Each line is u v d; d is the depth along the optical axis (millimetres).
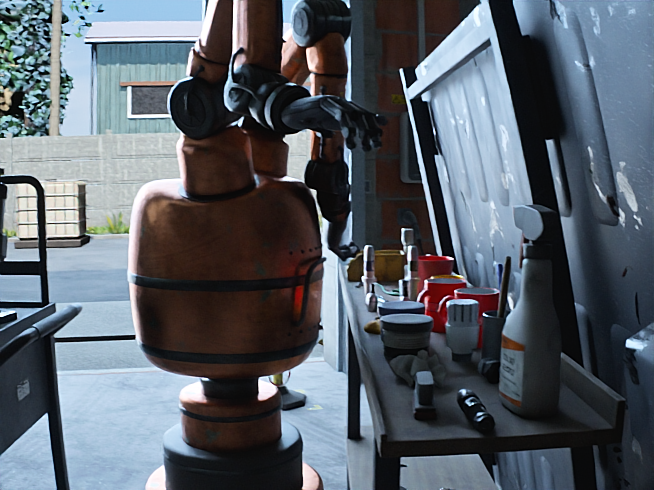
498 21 1022
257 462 1419
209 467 1407
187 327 1353
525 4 1018
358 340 1288
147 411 3558
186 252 1337
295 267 1383
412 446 814
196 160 1294
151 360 1432
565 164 1025
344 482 2718
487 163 1523
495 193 1512
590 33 810
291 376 4239
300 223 1398
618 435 815
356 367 2132
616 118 801
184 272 1340
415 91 1914
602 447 1082
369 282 1688
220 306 1336
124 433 3226
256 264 1339
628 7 689
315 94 1383
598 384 881
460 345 1145
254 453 1442
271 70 993
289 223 1375
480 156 1572
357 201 3982
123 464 2855
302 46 1384
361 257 2052
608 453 1063
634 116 749
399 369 1045
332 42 1354
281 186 1386
